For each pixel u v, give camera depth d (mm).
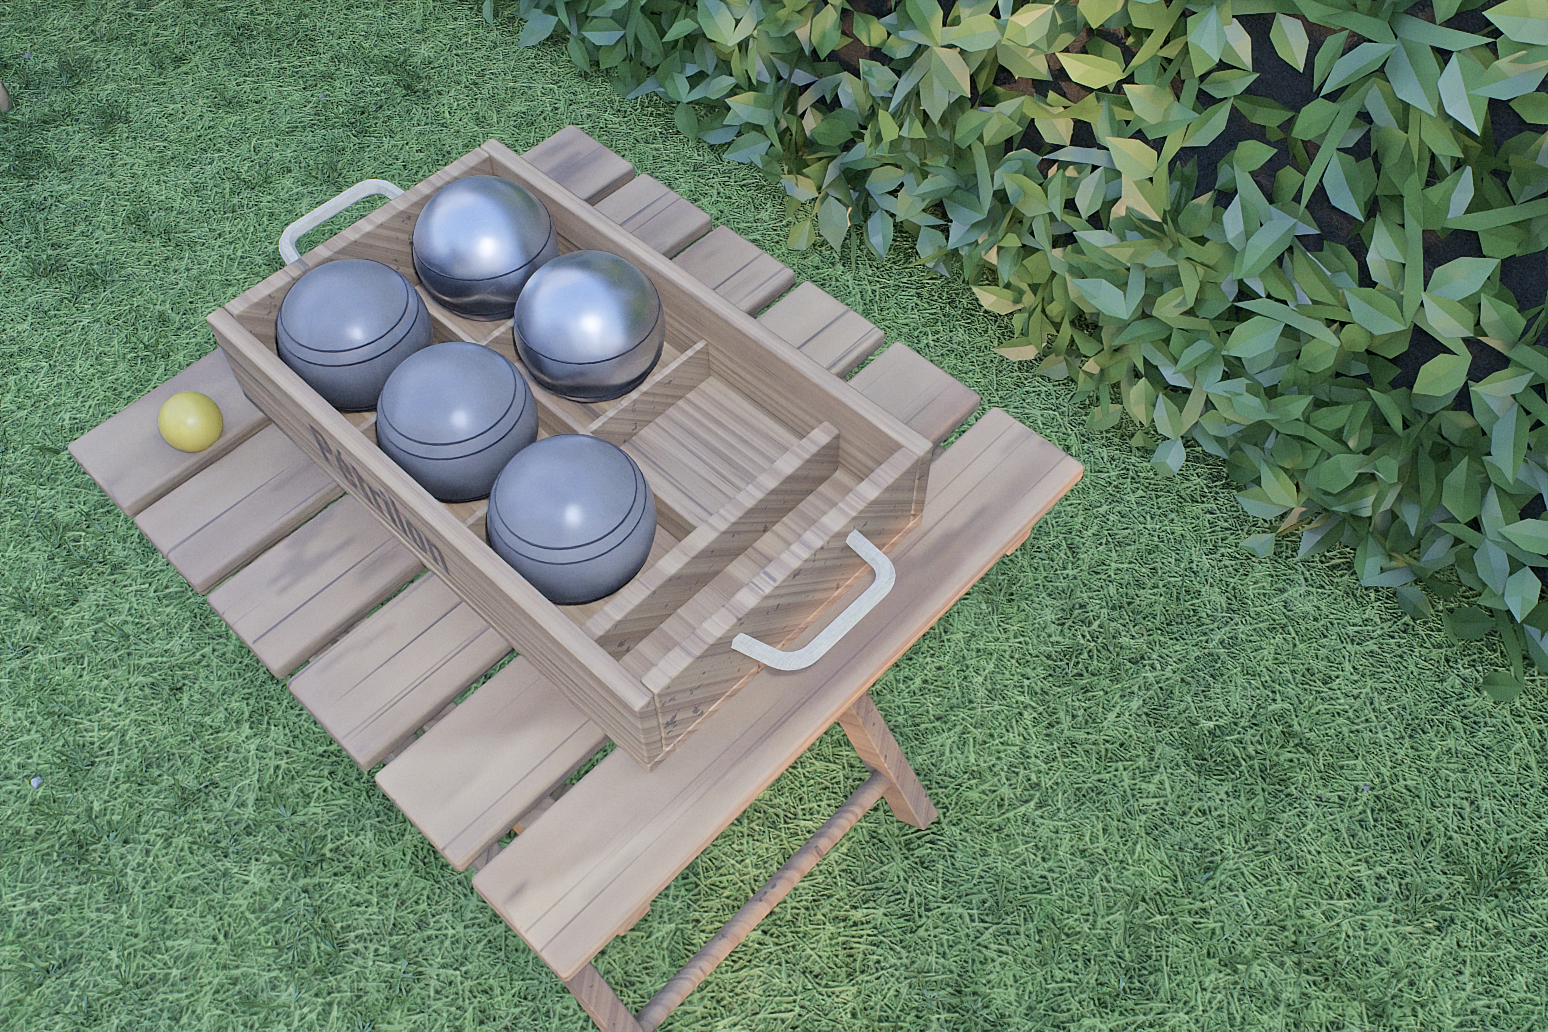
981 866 977
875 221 1268
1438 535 1042
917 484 597
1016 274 1200
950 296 1310
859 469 623
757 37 1223
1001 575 1123
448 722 572
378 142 1449
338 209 685
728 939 892
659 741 543
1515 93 738
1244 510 1160
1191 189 1028
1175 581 1119
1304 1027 909
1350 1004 917
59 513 1165
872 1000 922
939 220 1248
